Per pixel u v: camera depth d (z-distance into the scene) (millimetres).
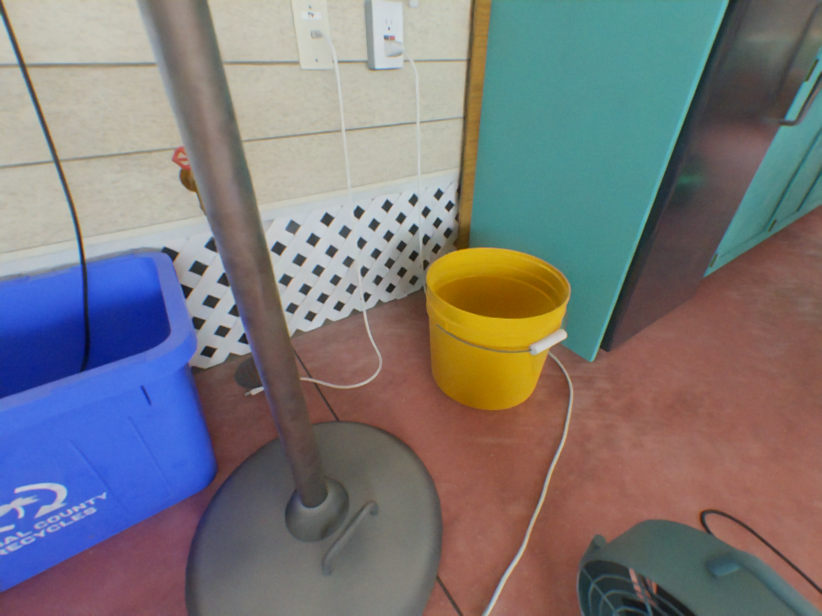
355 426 724
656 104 660
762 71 687
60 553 572
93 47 569
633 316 921
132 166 666
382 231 1061
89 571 575
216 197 282
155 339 770
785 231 1670
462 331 719
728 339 1038
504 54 880
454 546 603
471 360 750
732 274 1345
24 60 536
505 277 938
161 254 708
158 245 759
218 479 699
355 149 886
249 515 578
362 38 779
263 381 399
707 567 329
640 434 779
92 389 438
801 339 1038
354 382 905
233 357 982
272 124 757
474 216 1149
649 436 775
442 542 608
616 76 698
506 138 954
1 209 596
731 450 747
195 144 261
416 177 1011
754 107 743
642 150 702
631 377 917
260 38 681
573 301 944
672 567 344
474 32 882
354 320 1117
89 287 674
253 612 480
